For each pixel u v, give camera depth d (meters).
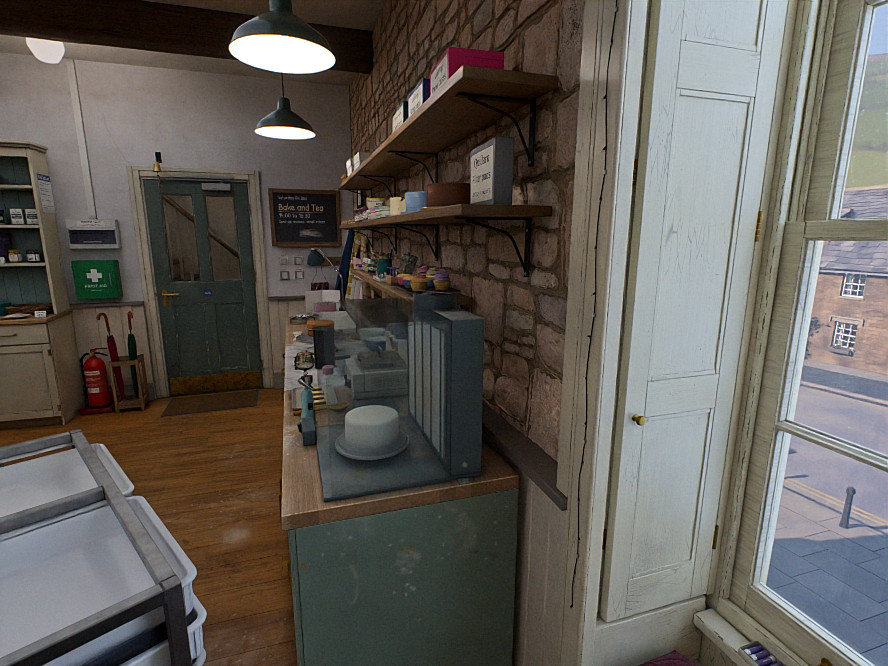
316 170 4.521
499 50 1.432
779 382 1.005
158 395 4.463
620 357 0.974
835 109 0.919
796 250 0.954
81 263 3.971
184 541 2.385
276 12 1.495
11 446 1.469
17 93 3.729
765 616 1.069
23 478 1.474
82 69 3.824
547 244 1.224
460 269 1.878
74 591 1.035
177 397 4.495
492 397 1.646
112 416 4.022
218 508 2.673
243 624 1.878
